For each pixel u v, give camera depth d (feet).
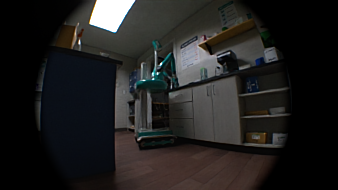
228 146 4.181
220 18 5.453
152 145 4.984
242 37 4.649
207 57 6.067
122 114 11.205
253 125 4.221
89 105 2.611
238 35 4.786
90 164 2.462
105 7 5.872
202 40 5.739
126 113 11.478
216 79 4.606
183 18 7.310
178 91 6.163
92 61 2.734
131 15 6.909
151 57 10.562
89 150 2.494
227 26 5.185
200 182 2.205
